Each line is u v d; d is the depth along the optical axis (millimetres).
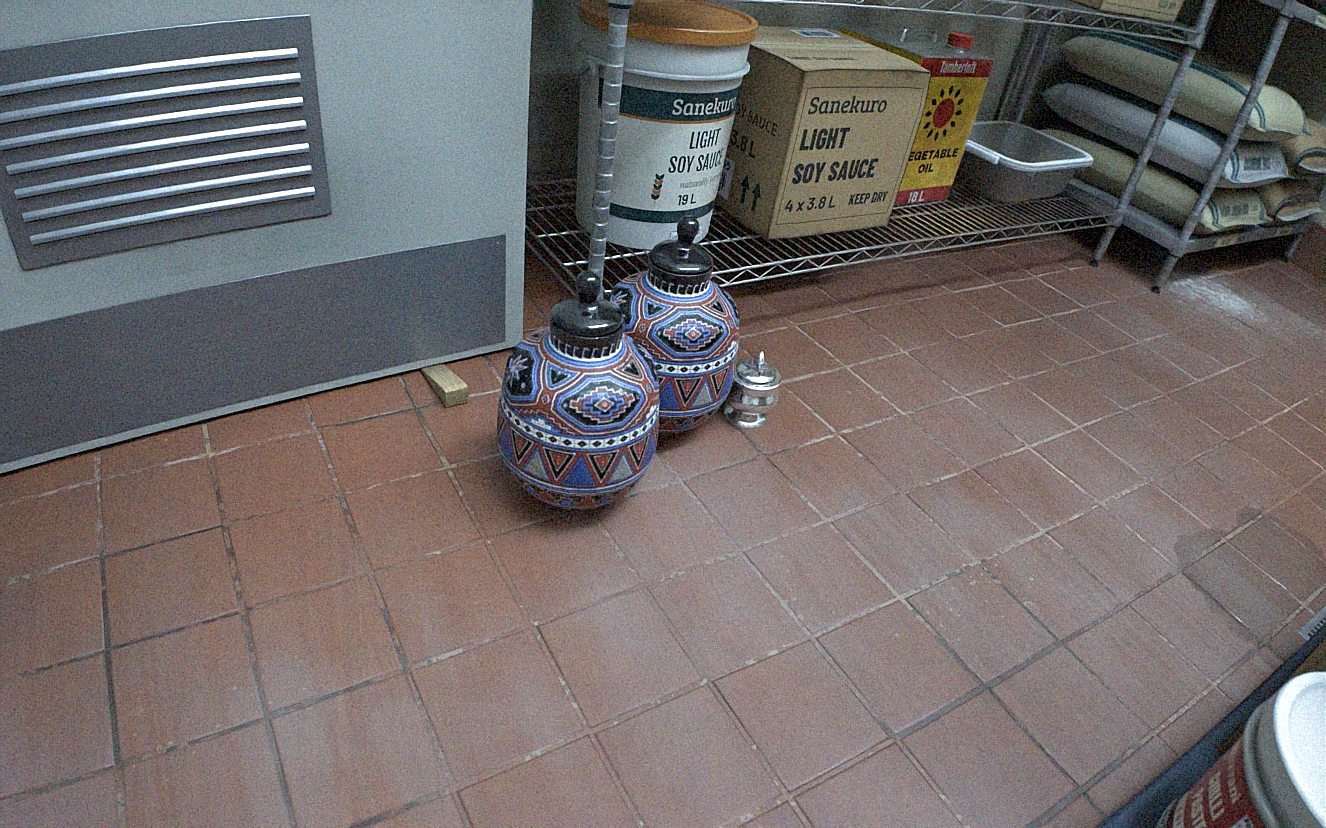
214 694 823
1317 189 2113
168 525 998
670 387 1098
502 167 1151
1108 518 1186
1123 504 1218
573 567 1011
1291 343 1780
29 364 959
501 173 1157
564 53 1445
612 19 981
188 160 916
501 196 1181
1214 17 2207
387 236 1125
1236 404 1507
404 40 965
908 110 1395
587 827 757
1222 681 954
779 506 1136
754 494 1151
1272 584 1104
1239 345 1721
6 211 836
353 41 934
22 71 760
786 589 1015
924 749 853
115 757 755
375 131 1021
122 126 849
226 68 874
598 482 979
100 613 884
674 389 1100
